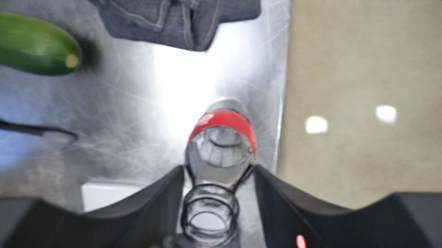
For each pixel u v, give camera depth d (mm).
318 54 1061
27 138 272
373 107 1113
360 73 1075
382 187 1221
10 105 262
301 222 69
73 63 211
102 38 238
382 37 1031
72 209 295
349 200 1250
